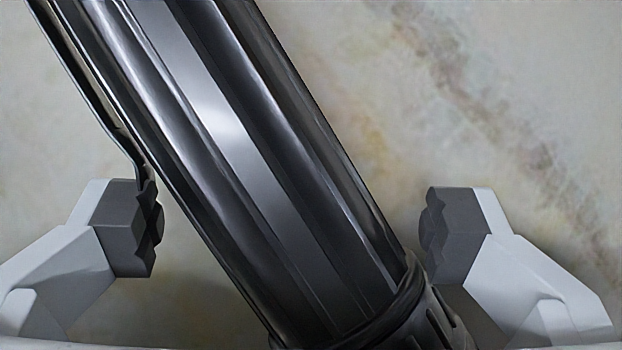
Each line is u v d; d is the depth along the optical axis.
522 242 0.084
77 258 0.082
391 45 0.133
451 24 0.135
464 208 0.091
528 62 0.140
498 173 0.145
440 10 0.134
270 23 0.128
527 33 0.139
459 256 0.091
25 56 0.119
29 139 0.123
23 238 0.127
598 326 0.068
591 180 0.151
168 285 0.135
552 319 0.069
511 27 0.138
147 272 0.094
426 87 0.137
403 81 0.136
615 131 0.149
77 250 0.081
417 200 0.142
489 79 0.139
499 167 0.145
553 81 0.143
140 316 0.135
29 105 0.121
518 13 0.137
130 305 0.135
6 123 0.121
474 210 0.091
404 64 0.135
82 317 0.133
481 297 0.093
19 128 0.122
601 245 0.156
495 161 0.144
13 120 0.121
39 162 0.124
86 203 0.087
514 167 0.145
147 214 0.095
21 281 0.071
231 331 0.140
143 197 0.092
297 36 0.129
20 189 0.124
